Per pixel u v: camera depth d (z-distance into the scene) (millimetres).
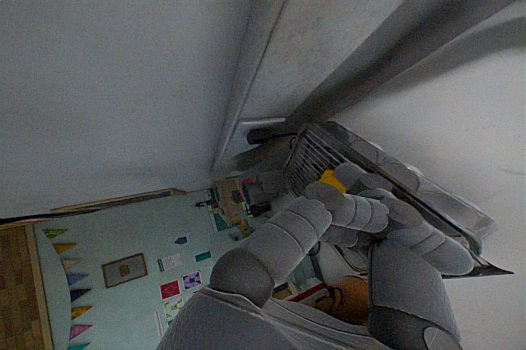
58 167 382
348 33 133
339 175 144
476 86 141
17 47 123
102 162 410
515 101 126
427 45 221
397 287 69
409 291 67
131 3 111
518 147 130
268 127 291
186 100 230
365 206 85
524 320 148
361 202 87
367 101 226
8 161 300
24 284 1843
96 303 2007
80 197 886
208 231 2573
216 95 233
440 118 165
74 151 316
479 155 148
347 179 137
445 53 152
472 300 177
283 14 107
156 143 362
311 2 103
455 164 163
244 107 217
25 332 1782
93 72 156
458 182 165
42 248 1941
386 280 74
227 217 1399
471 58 140
